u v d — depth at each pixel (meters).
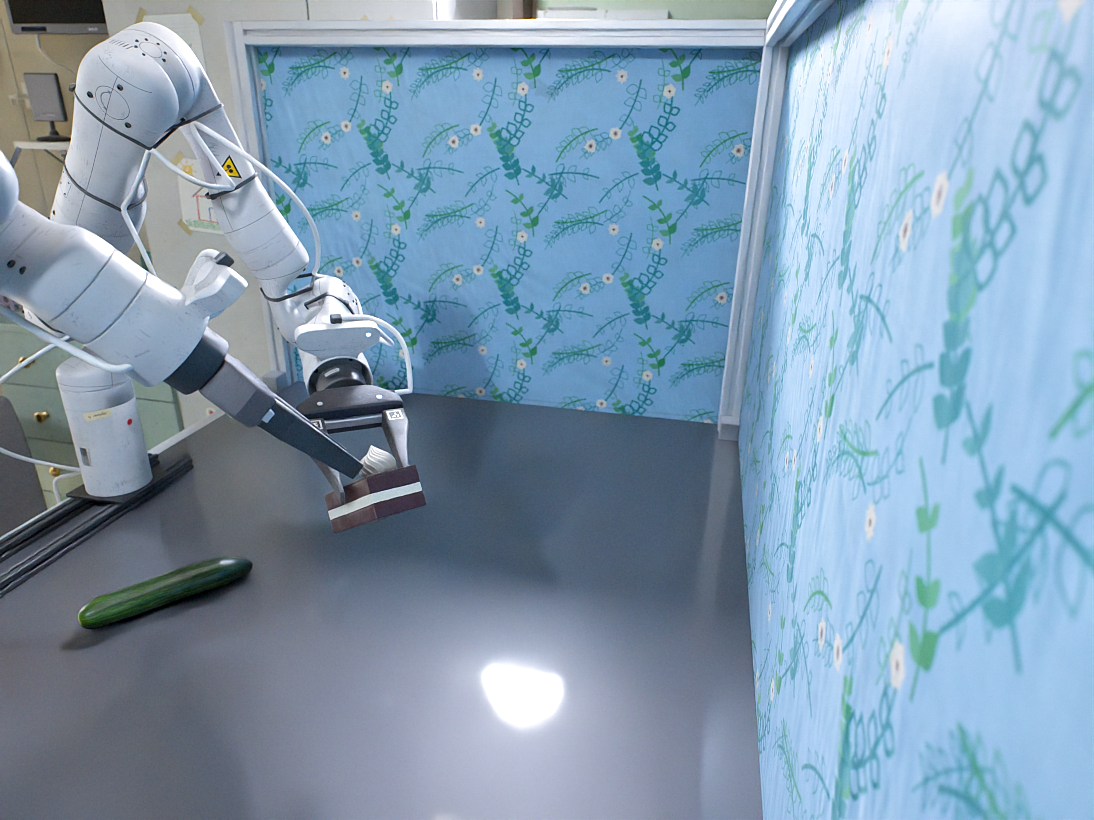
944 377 0.296
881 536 0.362
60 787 0.652
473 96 1.323
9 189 0.442
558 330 1.458
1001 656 0.221
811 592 0.526
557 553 1.016
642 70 1.247
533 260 1.415
